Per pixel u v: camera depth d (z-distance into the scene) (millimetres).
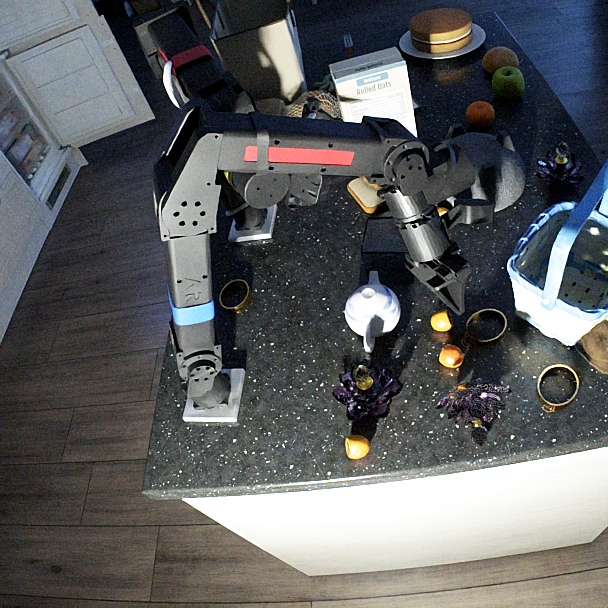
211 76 639
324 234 967
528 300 678
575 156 947
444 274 649
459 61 1276
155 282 2348
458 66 1260
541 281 766
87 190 3060
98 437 1854
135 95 2982
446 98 1173
